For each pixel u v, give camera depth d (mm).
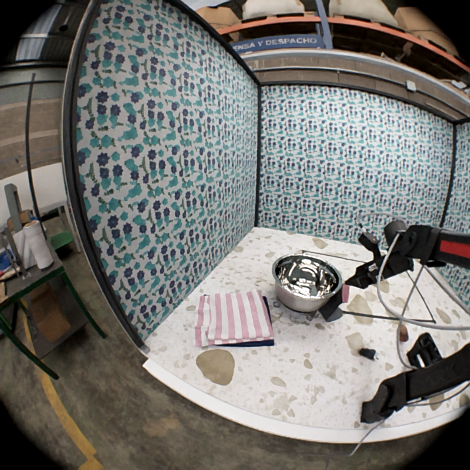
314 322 440
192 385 280
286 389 266
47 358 549
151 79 245
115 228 280
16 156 2187
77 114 151
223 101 515
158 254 403
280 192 1003
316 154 824
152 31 173
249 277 660
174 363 327
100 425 337
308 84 663
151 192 349
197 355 356
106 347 856
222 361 344
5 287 343
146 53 199
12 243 392
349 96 597
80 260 1854
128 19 111
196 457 324
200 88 390
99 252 253
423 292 437
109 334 967
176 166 402
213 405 239
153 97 271
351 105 616
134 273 338
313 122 756
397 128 535
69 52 1744
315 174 871
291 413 210
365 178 744
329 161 807
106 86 172
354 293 531
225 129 576
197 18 229
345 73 958
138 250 343
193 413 570
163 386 701
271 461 301
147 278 377
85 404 414
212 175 567
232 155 672
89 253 219
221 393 266
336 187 843
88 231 213
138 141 281
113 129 223
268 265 736
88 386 536
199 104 411
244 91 643
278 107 799
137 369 770
